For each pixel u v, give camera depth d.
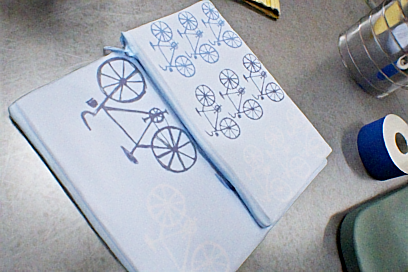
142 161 0.194
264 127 0.238
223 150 0.214
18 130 0.177
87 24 0.222
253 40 0.291
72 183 0.170
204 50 0.242
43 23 0.208
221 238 0.193
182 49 0.229
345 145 0.293
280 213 0.211
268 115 0.243
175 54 0.224
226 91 0.237
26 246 0.157
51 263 0.160
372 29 0.302
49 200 0.171
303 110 0.285
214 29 0.253
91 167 0.177
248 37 0.289
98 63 0.205
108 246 0.176
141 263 0.168
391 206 0.260
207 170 0.213
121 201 0.176
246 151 0.223
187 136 0.218
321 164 0.255
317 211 0.249
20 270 0.152
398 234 0.251
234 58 0.250
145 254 0.171
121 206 0.175
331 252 0.240
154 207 0.183
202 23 0.247
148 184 0.189
